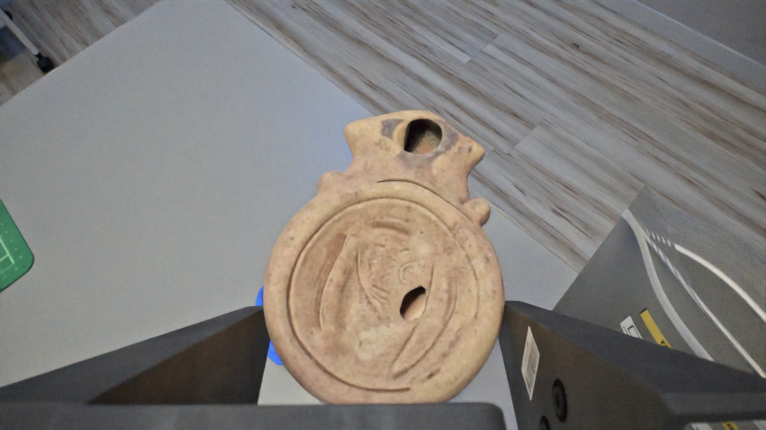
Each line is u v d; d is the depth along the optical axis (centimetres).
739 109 146.7
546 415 10.8
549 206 138.2
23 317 44.8
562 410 9.6
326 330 14.5
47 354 42.9
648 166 140.9
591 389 8.3
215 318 13.3
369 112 51.7
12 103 57.6
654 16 159.6
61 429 5.5
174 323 43.1
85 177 51.5
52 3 202.4
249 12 187.4
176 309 43.7
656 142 144.2
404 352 14.3
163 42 59.8
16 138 55.0
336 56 172.4
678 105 149.4
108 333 43.3
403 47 171.2
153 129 53.6
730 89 150.2
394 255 15.3
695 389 6.2
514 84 159.1
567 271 41.8
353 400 13.7
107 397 6.8
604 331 10.2
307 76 54.9
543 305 40.7
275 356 40.6
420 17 177.2
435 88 161.5
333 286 14.9
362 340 14.7
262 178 49.2
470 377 14.0
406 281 15.2
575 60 161.3
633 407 6.8
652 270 21.2
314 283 14.9
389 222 15.2
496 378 38.5
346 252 15.1
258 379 14.4
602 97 153.5
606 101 152.6
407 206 15.0
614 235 24.5
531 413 12.0
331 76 168.3
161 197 49.4
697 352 19.8
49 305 45.1
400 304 15.1
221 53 57.9
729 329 22.4
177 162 51.2
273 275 14.4
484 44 168.3
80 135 54.2
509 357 14.2
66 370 8.0
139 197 49.6
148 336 42.8
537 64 162.0
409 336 14.8
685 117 147.2
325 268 15.1
